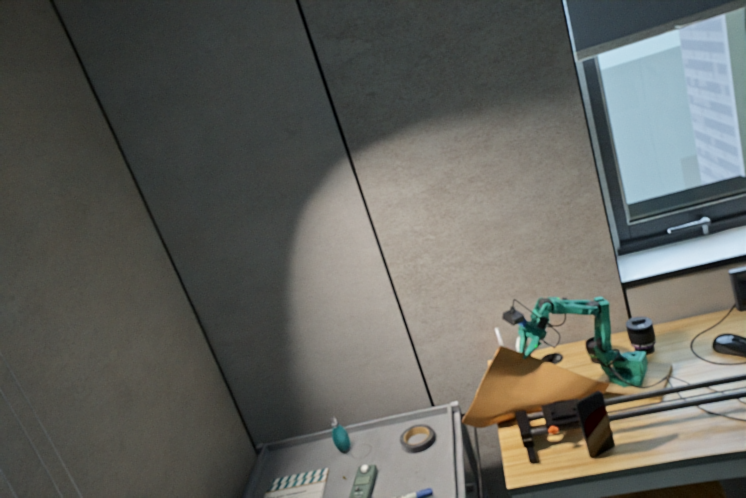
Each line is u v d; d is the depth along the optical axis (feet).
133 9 5.985
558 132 5.988
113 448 5.197
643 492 5.816
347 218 6.492
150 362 6.001
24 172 5.043
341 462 6.418
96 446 5.013
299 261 6.715
